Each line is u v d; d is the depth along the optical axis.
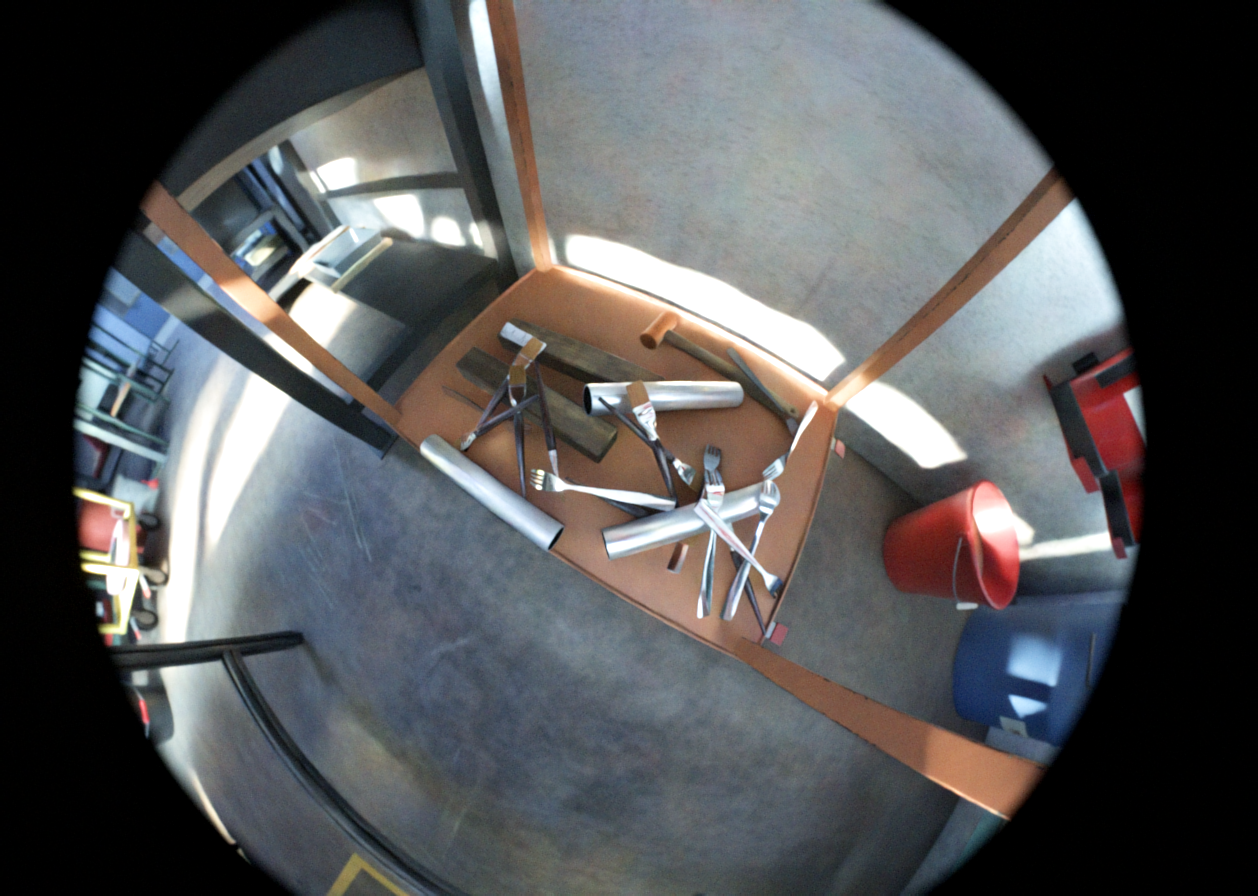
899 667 0.402
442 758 0.357
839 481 0.564
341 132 0.369
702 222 0.380
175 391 0.741
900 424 0.439
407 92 0.264
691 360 0.469
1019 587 0.385
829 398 0.430
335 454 0.577
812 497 0.388
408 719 0.381
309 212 0.876
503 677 0.431
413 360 0.674
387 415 0.399
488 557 0.508
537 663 0.443
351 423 0.465
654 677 0.437
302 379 0.328
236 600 0.413
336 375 0.283
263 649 0.302
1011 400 0.219
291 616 0.427
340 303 0.805
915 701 0.361
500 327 0.496
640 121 0.264
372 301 0.549
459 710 0.400
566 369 0.436
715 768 0.363
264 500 0.525
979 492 0.334
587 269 0.610
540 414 0.386
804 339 0.458
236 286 0.120
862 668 0.414
